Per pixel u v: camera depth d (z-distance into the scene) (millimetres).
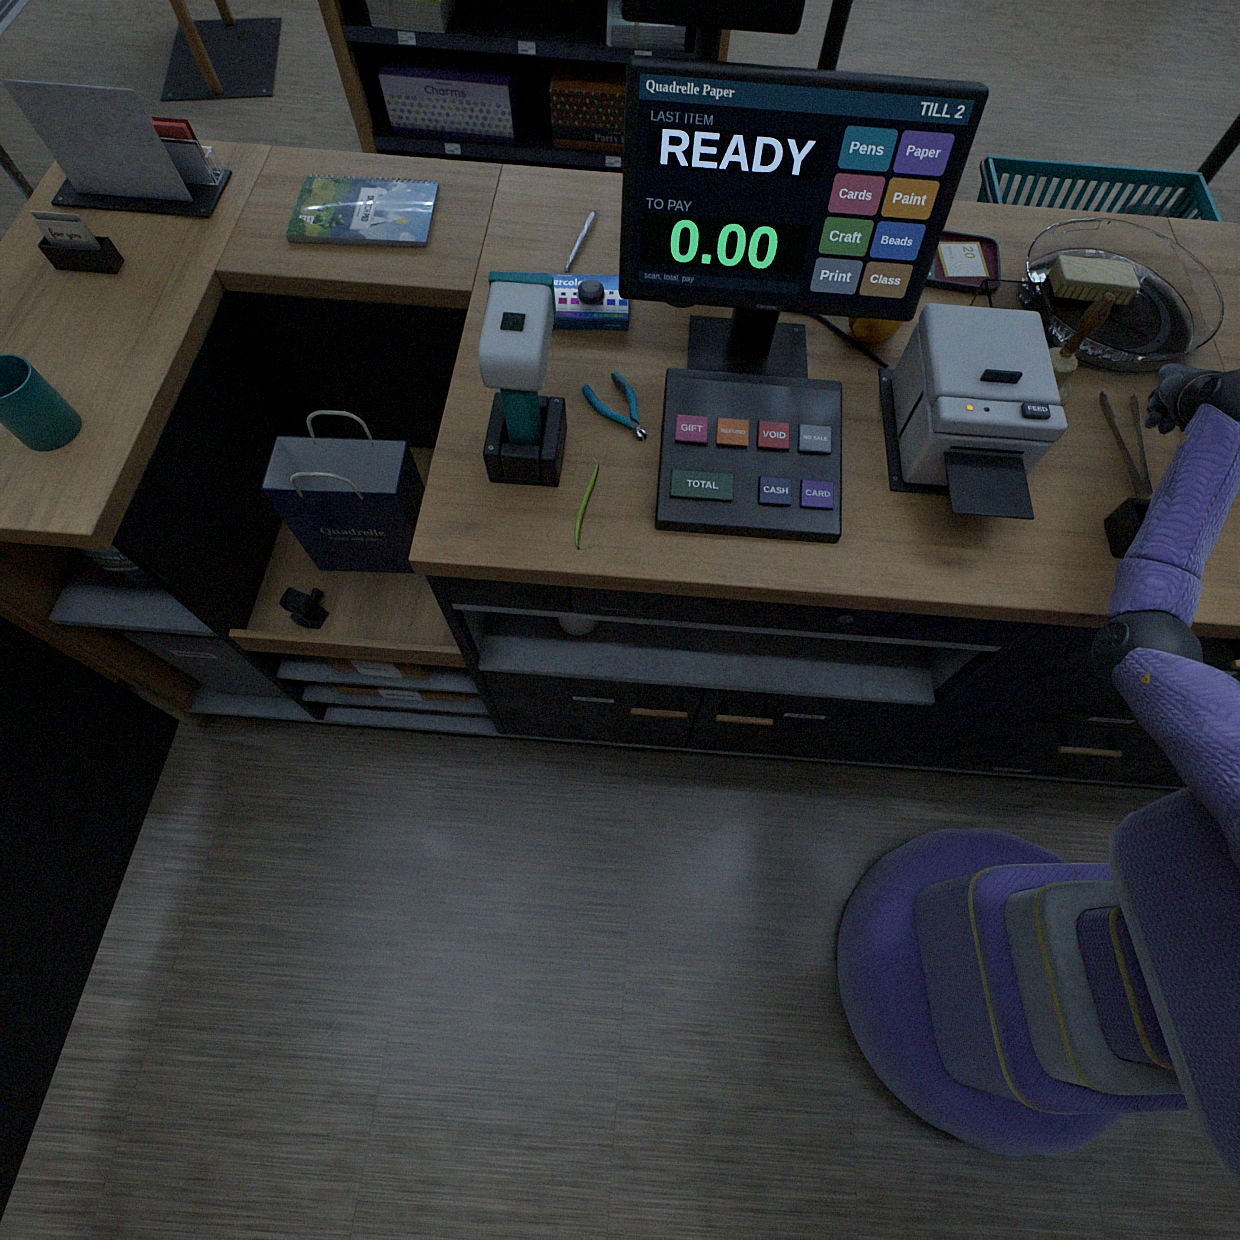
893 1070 1356
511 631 1293
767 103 750
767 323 994
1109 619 767
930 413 888
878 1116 1434
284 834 1623
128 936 1523
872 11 3221
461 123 2262
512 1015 1486
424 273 1109
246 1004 1478
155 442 996
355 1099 1415
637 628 1305
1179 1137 1437
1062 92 3001
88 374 1000
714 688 1278
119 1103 1398
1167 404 855
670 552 910
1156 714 656
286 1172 1362
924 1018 1350
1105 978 994
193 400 1071
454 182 1204
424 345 1202
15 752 1162
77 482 924
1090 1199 1388
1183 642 702
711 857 1635
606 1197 1363
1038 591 905
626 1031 1481
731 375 962
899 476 970
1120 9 3307
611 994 1509
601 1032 1479
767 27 777
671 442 934
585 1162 1385
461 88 2171
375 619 1281
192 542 1095
